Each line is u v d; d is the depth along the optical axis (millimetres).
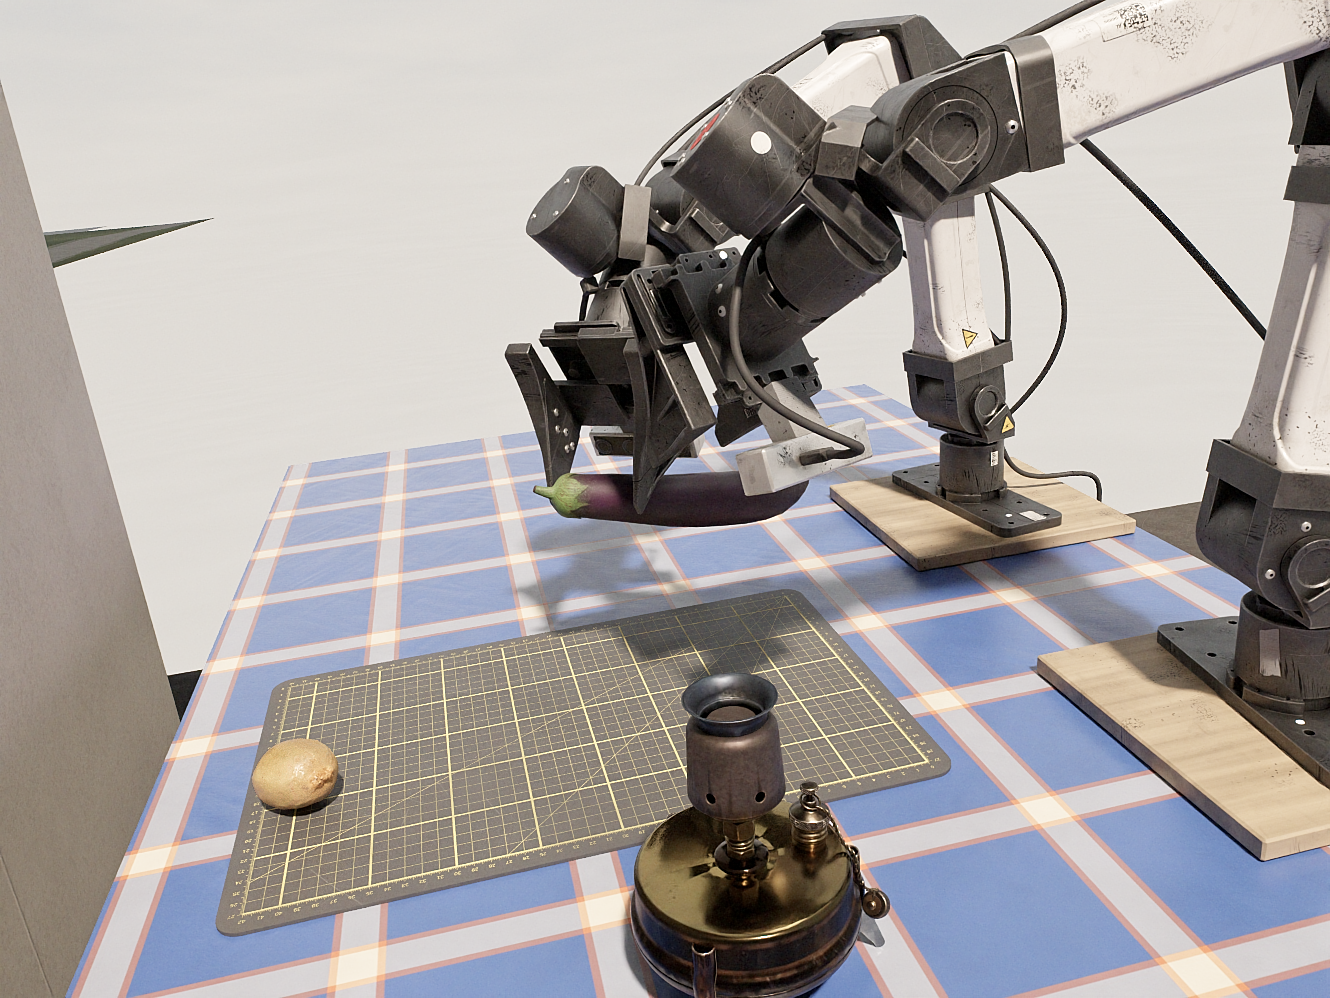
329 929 572
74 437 936
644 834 622
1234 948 505
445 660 856
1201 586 870
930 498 1067
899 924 539
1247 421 622
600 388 767
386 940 561
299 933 571
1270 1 510
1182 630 757
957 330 957
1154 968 498
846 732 706
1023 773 650
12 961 691
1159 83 521
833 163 516
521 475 1322
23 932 712
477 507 1220
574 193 742
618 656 837
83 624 892
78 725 851
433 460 1420
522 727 748
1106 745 671
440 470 1373
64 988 758
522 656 851
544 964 534
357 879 606
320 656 889
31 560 811
